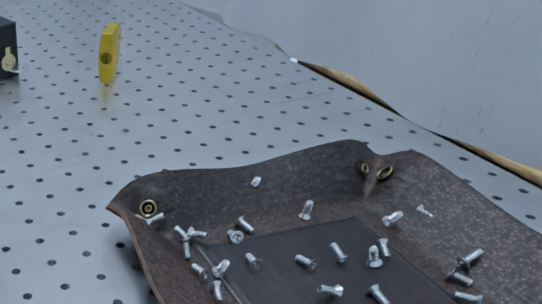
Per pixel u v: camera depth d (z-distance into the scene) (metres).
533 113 0.400
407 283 0.319
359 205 0.383
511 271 0.310
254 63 0.591
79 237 0.376
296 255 0.342
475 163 0.422
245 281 0.327
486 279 0.315
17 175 0.441
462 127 0.443
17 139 0.487
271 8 0.625
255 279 0.328
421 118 0.467
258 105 0.515
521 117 0.407
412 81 0.471
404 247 0.347
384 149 0.444
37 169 0.446
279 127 0.481
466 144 0.494
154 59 0.613
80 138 0.483
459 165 0.421
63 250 0.366
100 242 0.371
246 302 0.315
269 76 0.564
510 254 0.315
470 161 0.425
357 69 0.546
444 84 0.442
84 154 0.465
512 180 0.403
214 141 0.467
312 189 0.385
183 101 0.529
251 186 0.387
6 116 0.522
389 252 0.334
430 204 0.355
